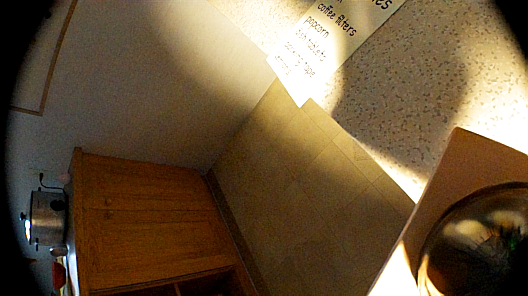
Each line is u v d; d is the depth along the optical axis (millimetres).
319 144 1283
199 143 1667
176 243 1235
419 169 174
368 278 1009
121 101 1182
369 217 1054
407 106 186
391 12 204
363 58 218
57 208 1035
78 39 885
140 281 968
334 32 242
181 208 1436
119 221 1110
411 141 181
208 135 1656
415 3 191
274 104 1553
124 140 1351
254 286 1419
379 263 991
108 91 1111
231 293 1365
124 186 1280
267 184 1483
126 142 1368
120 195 1225
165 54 1133
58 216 1021
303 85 259
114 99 1155
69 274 916
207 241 1378
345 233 1114
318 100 244
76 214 958
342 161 1182
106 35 937
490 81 149
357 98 216
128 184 1309
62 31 815
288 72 276
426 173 170
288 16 293
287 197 1367
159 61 1142
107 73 1050
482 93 152
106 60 1008
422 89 180
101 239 990
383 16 209
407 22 194
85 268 831
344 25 236
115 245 1012
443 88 170
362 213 1077
